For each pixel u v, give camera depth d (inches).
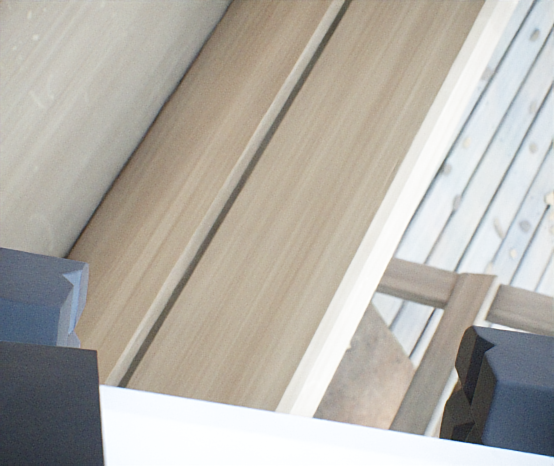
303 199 15.31
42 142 17.18
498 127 89.71
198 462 2.39
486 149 88.51
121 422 2.50
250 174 16.79
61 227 17.55
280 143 16.44
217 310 14.75
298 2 18.79
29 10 16.86
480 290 69.60
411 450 2.64
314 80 17.04
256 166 16.38
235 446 2.48
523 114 92.24
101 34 17.93
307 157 15.87
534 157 94.10
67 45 17.43
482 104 87.20
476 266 88.01
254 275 14.81
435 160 15.09
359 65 16.67
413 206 14.76
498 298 69.78
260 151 16.93
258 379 13.51
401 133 15.12
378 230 14.24
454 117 15.39
